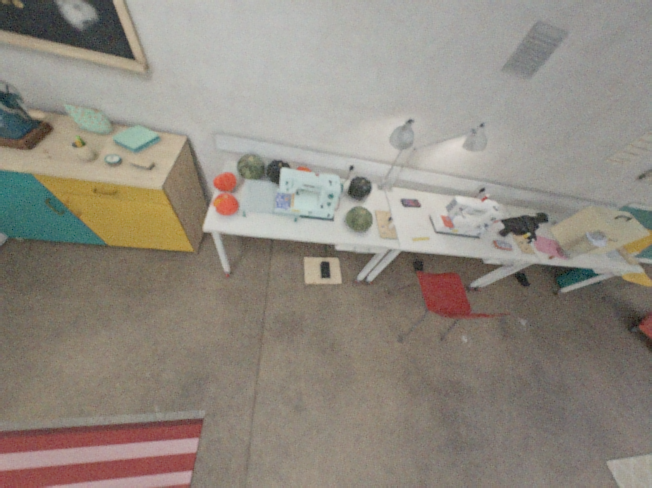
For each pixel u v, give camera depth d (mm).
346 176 1907
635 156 1836
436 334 2084
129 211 1454
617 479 1754
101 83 1276
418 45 1184
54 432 1237
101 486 1173
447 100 1421
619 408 2095
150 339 1569
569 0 1062
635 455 1891
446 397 1803
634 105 1490
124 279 1740
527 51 1211
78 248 1787
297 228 1470
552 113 1515
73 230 1599
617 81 1364
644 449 1937
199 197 1904
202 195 1971
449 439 1649
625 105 1488
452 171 1903
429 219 1823
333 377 1698
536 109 1488
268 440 1422
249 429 1430
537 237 2022
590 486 1689
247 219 1419
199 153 1673
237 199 1488
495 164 1857
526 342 2260
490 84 1352
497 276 2227
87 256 1770
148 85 1293
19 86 1274
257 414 1479
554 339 2359
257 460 1361
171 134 1512
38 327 1468
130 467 1230
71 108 1276
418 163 1821
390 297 2188
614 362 2372
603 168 1935
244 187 1560
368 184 1659
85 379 1384
